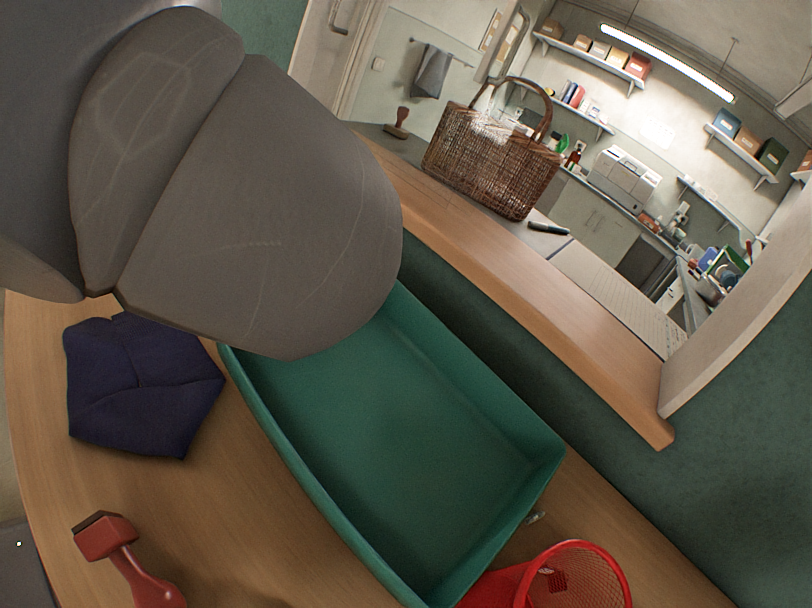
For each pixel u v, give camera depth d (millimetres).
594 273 513
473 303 377
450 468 269
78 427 159
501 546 183
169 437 191
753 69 1283
